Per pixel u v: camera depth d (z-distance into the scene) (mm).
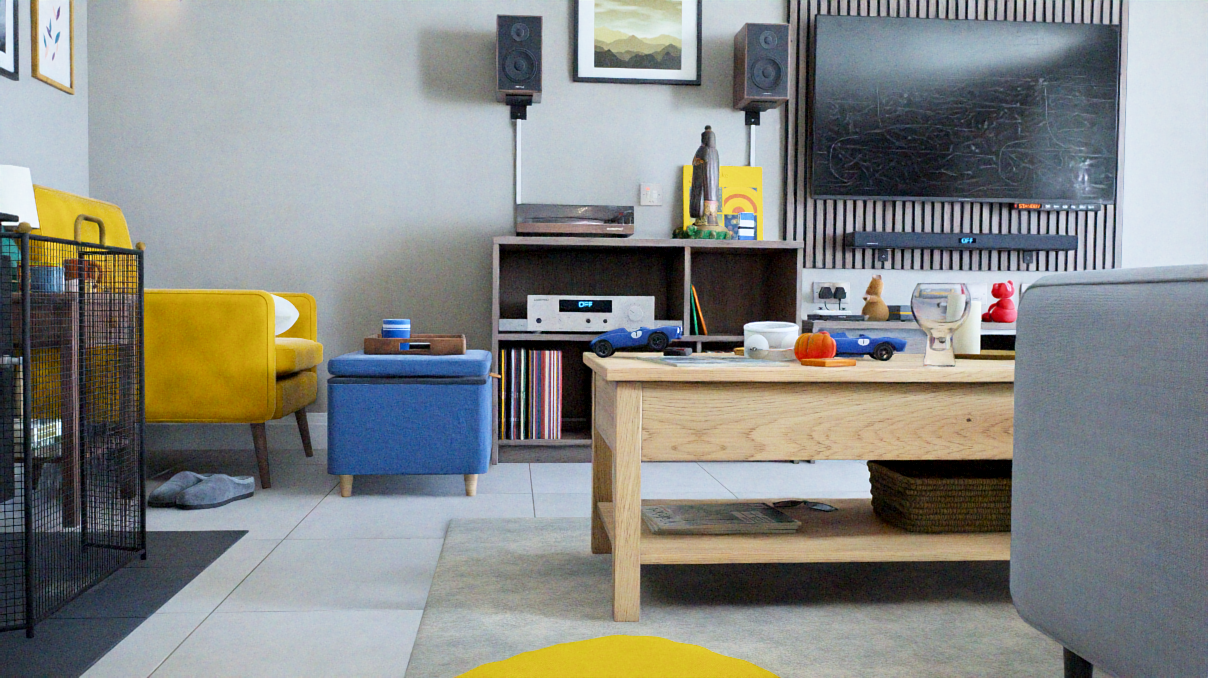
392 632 1812
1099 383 1204
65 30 3749
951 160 4158
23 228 1713
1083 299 1251
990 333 3879
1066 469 1274
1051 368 1311
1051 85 4180
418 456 3054
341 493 3082
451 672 1603
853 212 4220
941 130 4150
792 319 3845
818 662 1664
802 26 4164
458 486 3281
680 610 1943
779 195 4215
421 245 4104
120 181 3999
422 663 1642
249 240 4048
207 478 2959
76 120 3876
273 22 4022
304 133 4049
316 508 2906
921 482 2057
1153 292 1121
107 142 3989
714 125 4181
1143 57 4319
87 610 1907
